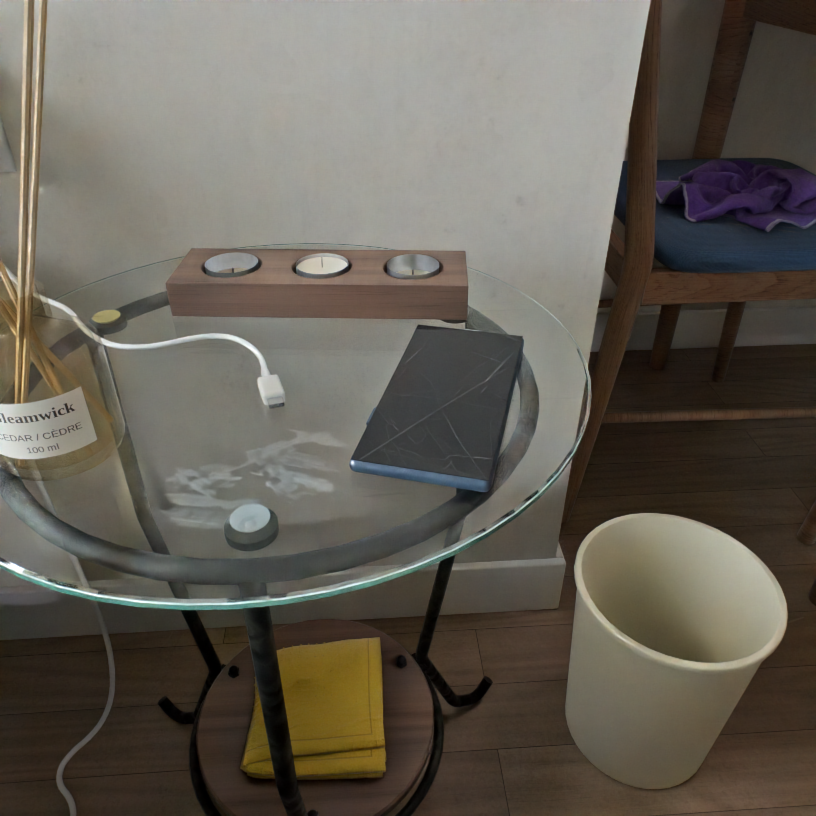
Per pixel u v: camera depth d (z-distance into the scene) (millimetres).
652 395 1418
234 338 474
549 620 963
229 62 581
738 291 920
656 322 1529
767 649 641
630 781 774
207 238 663
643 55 751
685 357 1542
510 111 618
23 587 895
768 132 1330
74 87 584
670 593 830
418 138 625
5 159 607
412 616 966
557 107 618
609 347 948
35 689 877
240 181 635
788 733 830
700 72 1263
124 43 569
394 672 716
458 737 825
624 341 941
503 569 925
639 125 791
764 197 937
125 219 648
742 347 1577
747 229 918
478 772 791
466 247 685
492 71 599
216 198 642
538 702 862
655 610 850
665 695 667
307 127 614
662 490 1182
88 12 555
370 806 608
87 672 897
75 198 634
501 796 770
